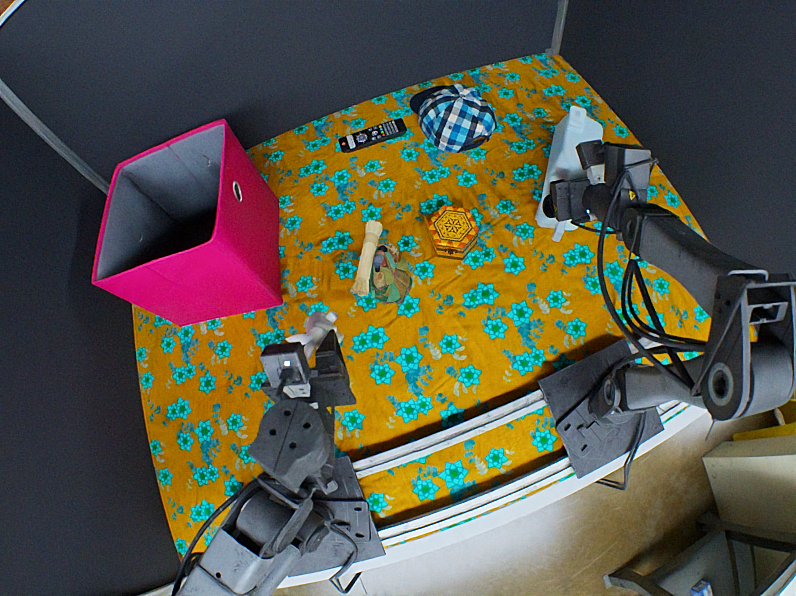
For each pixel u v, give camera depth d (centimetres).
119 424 64.5
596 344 67.4
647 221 39.6
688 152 66.6
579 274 72.5
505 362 68.8
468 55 91.7
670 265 34.8
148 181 70.7
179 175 71.9
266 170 92.3
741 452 101.6
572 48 88.4
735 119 49.7
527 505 59.5
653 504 122.0
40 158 58.8
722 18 39.8
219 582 29.7
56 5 38.3
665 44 57.4
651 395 39.3
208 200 81.6
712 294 27.5
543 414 64.5
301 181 89.2
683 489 121.3
